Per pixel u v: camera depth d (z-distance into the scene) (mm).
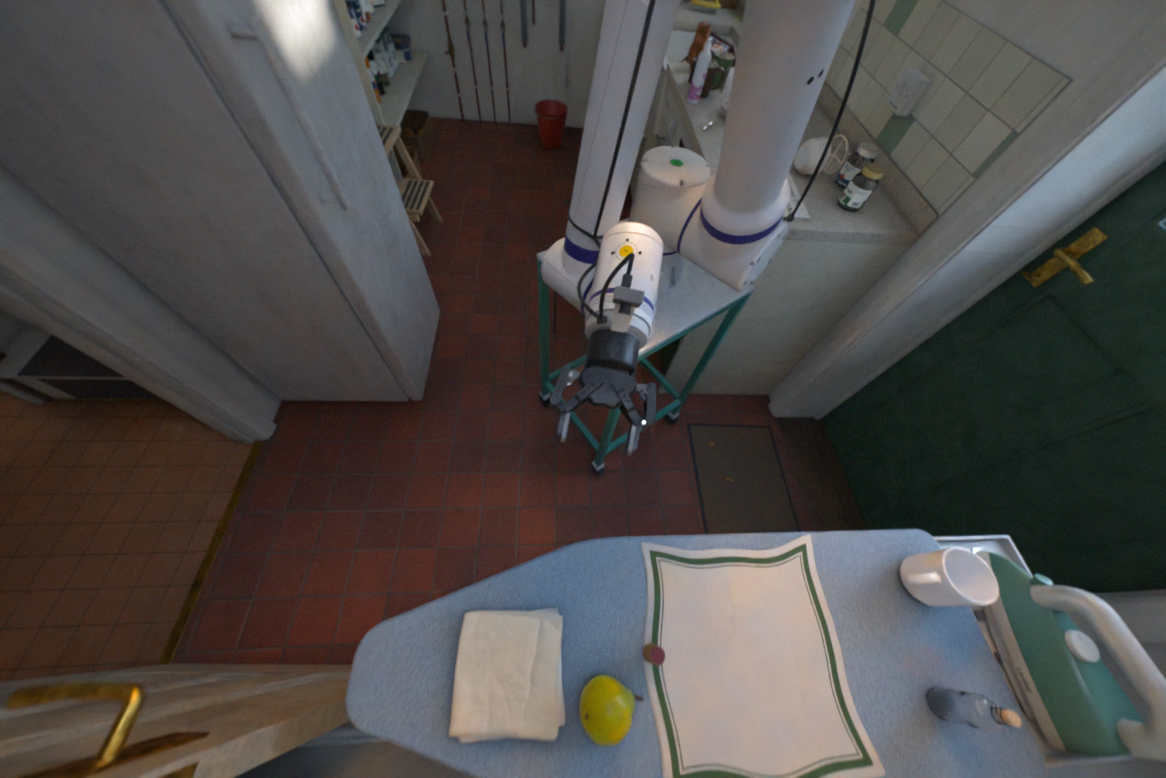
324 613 1271
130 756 363
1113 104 731
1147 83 697
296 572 1325
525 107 2980
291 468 1507
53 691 373
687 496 1587
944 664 561
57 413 1540
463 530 1443
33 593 1232
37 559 1280
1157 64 678
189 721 564
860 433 1603
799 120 507
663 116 1734
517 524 1471
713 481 1624
